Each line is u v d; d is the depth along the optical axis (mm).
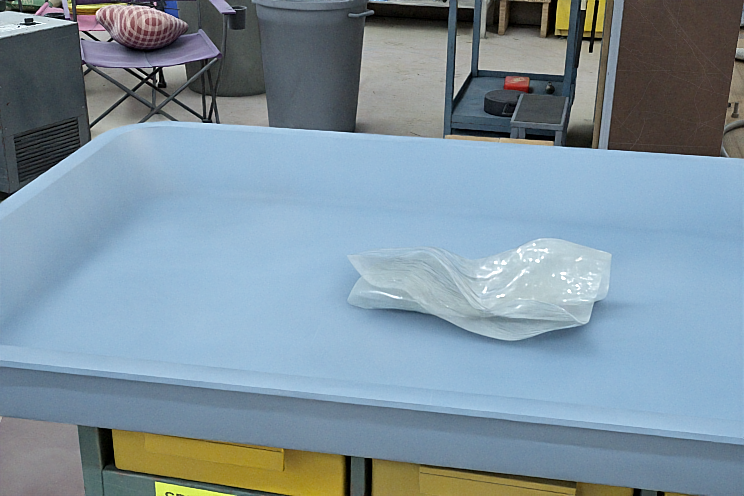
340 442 605
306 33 4351
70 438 1876
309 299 806
